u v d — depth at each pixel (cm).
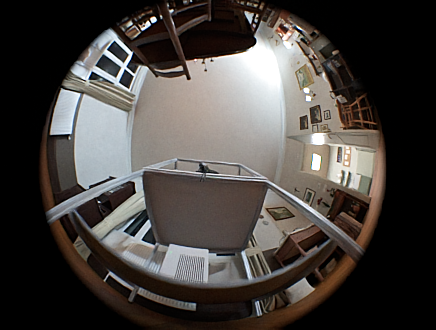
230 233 82.8
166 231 82.8
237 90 275.2
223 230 81.8
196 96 280.0
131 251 65.3
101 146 171.3
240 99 282.3
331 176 236.9
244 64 246.1
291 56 119.3
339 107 43.5
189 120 296.6
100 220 82.8
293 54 103.4
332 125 94.4
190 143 310.9
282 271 9.5
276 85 262.5
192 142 310.4
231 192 74.3
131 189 200.6
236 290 10.0
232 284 9.3
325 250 9.9
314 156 252.4
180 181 72.4
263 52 217.2
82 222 8.1
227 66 251.2
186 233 82.7
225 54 41.4
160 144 309.7
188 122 297.8
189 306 23.4
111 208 124.5
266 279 9.0
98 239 8.5
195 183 72.7
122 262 8.7
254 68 248.9
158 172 67.3
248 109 289.3
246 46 37.2
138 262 55.9
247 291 11.2
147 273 8.5
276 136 306.0
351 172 116.3
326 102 90.5
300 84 154.9
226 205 76.4
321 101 105.4
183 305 23.4
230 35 32.8
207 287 8.7
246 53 227.8
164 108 285.3
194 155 318.3
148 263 52.1
